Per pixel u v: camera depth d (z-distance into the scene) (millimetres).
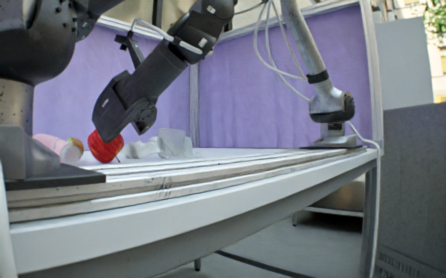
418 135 1100
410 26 1809
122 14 1603
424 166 1059
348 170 546
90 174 148
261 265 1305
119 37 513
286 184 323
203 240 227
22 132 118
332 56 1147
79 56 1171
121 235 158
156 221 180
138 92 443
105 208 163
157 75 436
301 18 583
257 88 1411
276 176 328
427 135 1043
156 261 188
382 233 1308
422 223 1042
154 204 187
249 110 1451
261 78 1399
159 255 191
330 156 496
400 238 1171
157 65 429
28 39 128
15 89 144
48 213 135
